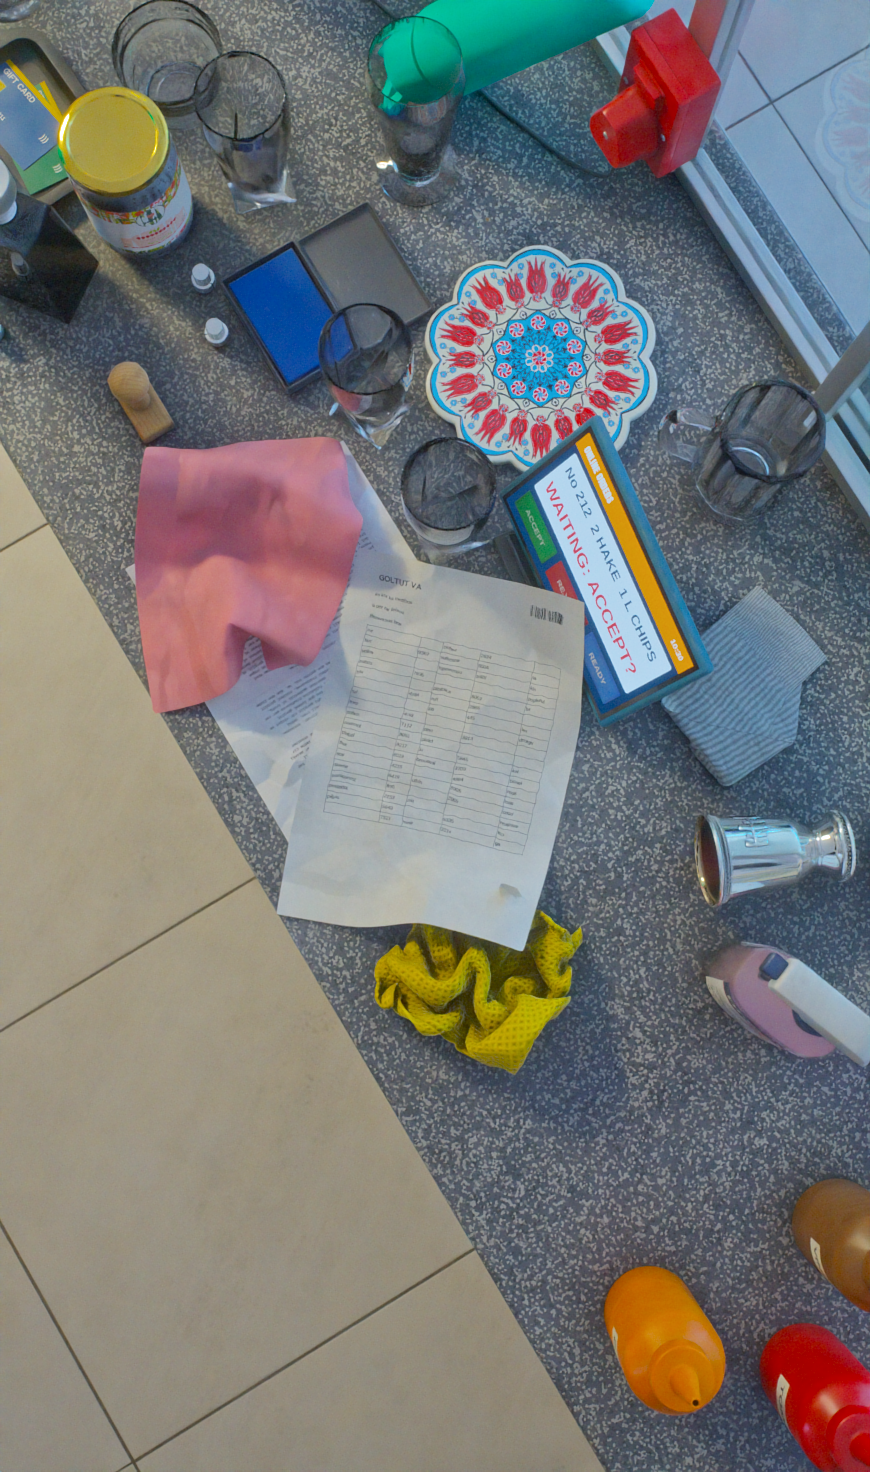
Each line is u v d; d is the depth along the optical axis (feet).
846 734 4.118
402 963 3.962
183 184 4.025
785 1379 3.694
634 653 3.866
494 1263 3.967
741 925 4.062
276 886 4.067
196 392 4.207
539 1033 3.875
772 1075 4.022
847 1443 3.389
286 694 4.119
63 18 4.319
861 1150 4.003
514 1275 3.965
